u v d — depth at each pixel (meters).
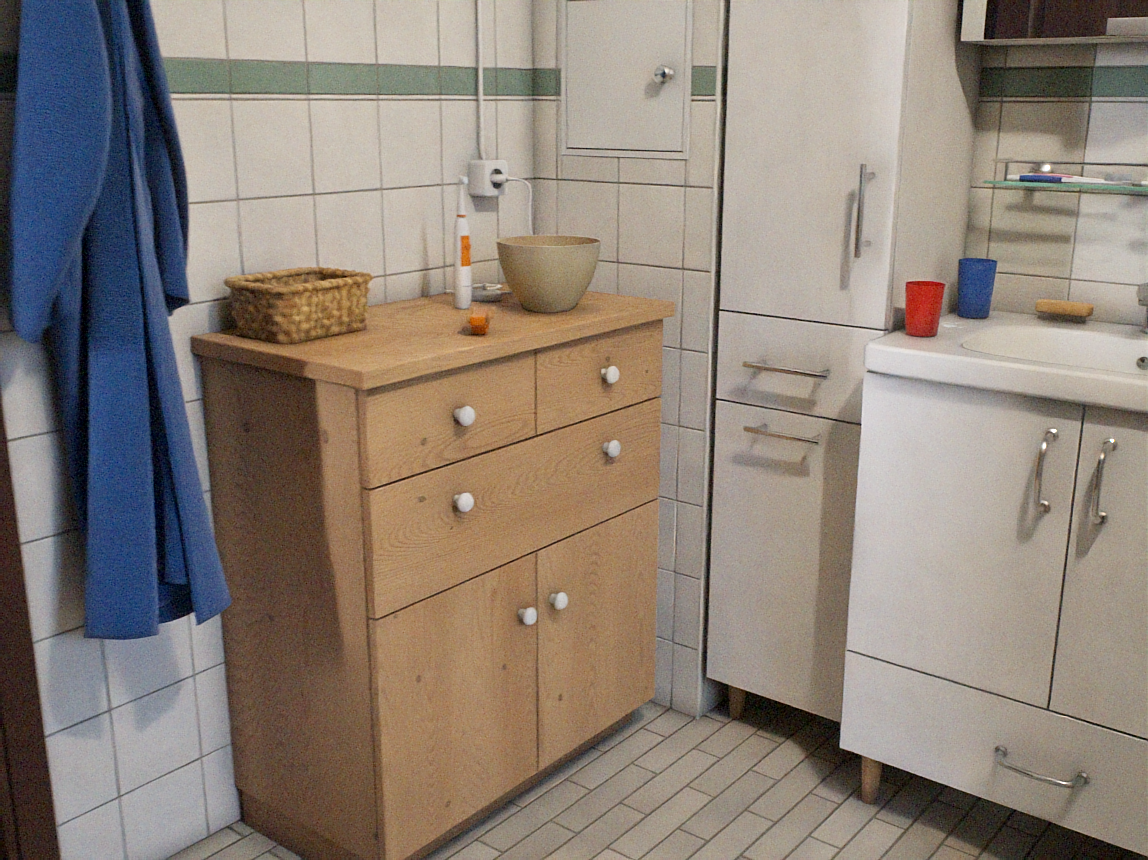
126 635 1.692
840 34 1.981
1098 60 2.055
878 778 2.166
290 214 1.991
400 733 1.844
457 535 1.870
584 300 2.216
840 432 2.134
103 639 1.851
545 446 2.005
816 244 2.087
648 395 2.220
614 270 2.371
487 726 2.011
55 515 1.753
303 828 1.998
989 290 2.142
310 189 2.014
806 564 2.235
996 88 2.169
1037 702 1.888
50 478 1.738
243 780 2.081
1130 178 2.001
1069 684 1.850
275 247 1.978
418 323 1.984
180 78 1.792
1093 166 2.095
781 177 2.102
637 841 2.069
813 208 2.076
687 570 2.413
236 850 2.041
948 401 1.876
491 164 2.282
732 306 2.218
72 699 1.826
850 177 2.022
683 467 2.366
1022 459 1.823
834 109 2.015
